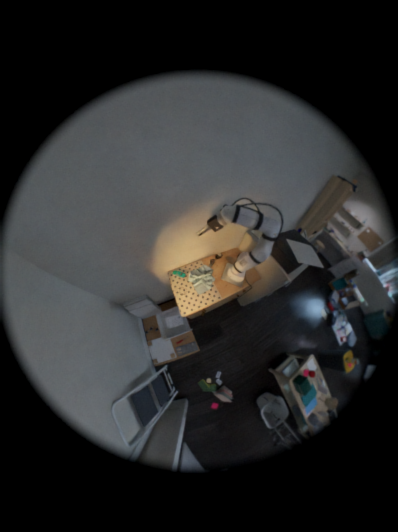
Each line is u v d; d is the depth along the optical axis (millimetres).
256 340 1169
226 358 1073
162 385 726
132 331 1016
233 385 869
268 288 810
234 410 670
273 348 1077
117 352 640
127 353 747
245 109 137
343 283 1292
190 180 370
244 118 170
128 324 1006
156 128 162
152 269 787
